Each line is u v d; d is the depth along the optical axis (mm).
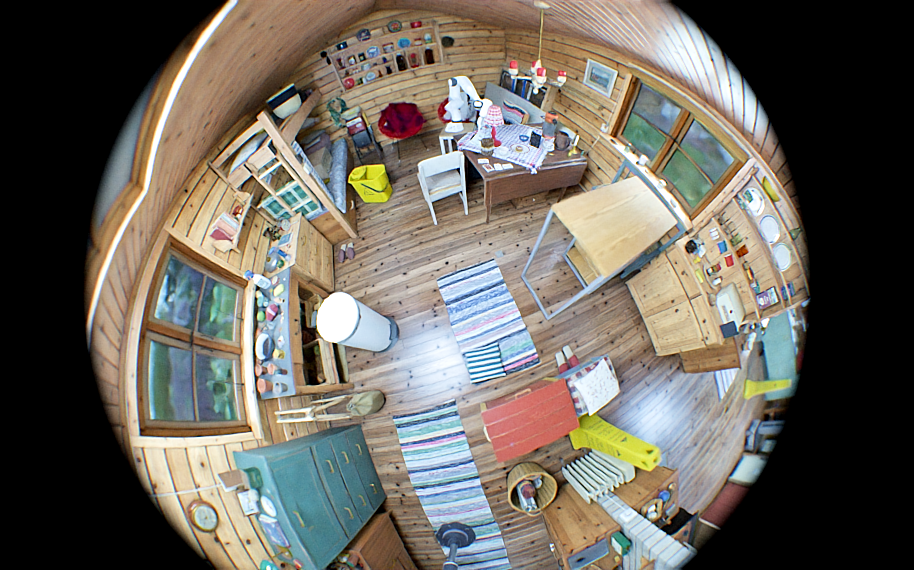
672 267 1067
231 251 1102
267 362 1086
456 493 1263
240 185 1221
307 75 1525
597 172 1881
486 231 2171
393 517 1186
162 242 450
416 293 2007
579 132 1807
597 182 1960
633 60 588
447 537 991
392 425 1571
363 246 2317
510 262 2002
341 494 880
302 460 792
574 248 1900
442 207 2376
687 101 408
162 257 459
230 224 1026
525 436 1090
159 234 423
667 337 1228
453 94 1603
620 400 1349
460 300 1920
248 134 839
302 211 1738
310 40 759
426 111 2797
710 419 865
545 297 1828
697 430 898
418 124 2530
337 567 455
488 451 1398
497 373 1576
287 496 532
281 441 986
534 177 1594
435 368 1726
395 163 2882
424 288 2016
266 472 529
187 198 637
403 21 1261
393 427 1563
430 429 1525
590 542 419
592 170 1944
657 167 1093
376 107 2461
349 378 1770
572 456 1250
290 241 1569
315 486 747
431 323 1879
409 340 1846
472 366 1622
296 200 1598
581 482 879
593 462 1016
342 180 2217
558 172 1587
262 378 965
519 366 1634
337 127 2515
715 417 837
